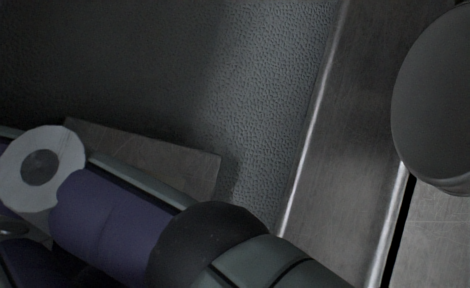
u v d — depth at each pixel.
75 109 0.728
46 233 0.187
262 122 0.823
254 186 0.824
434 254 0.816
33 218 0.175
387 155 0.865
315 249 0.826
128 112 0.752
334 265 0.839
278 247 0.161
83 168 0.174
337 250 0.840
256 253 0.158
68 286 0.172
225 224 0.163
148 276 0.163
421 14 0.875
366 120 0.848
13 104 0.701
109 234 0.167
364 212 0.854
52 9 0.712
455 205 0.813
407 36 0.868
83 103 0.731
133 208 0.168
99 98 0.738
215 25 0.790
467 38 0.751
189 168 0.754
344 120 0.834
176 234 0.163
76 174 0.174
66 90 0.723
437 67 0.768
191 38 0.779
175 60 0.772
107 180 0.172
